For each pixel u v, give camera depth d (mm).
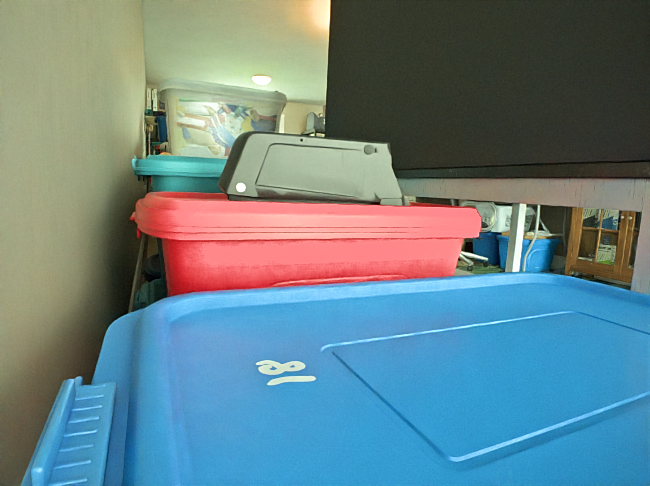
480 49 779
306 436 180
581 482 155
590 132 577
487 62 763
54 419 156
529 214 4037
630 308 420
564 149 617
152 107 6046
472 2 795
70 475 139
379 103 1148
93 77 737
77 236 581
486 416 203
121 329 298
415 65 982
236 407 201
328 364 257
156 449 148
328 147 659
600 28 557
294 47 4749
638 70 512
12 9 298
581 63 586
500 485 153
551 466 164
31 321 351
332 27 1454
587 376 253
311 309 372
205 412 195
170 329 303
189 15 3917
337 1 1410
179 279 502
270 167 634
